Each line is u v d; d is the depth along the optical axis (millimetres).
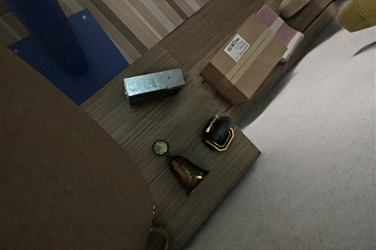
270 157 495
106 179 52
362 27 546
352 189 273
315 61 818
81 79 1162
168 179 452
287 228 301
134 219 67
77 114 55
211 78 834
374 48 537
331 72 620
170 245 439
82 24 1193
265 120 716
